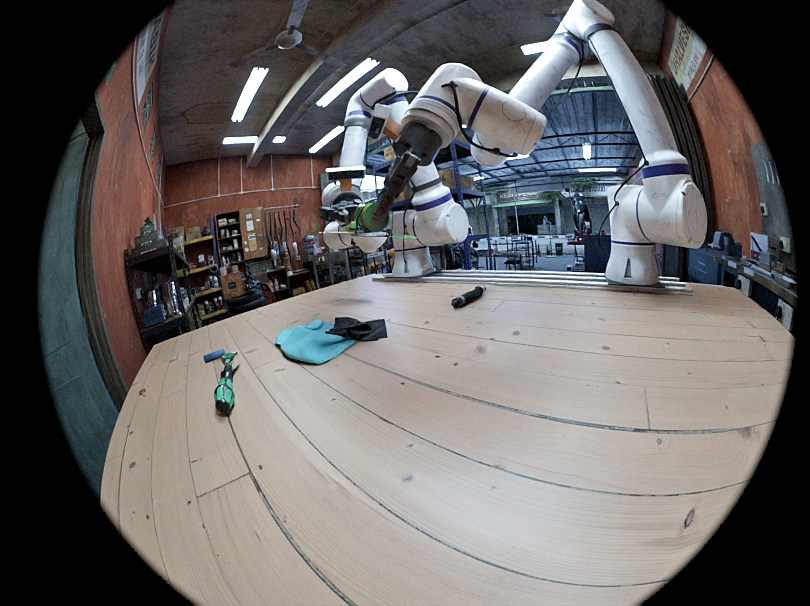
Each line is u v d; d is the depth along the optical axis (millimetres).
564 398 236
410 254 1060
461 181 2485
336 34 1341
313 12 926
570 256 6954
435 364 374
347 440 227
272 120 2486
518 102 312
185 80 908
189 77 912
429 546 105
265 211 4130
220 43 754
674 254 1553
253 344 535
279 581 56
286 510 129
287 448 209
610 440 153
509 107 312
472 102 321
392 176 319
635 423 155
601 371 260
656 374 204
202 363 424
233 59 1090
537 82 389
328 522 125
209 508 99
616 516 77
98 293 372
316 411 279
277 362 429
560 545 78
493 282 782
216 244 3407
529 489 138
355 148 759
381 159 5549
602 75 1508
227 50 909
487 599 53
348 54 1533
